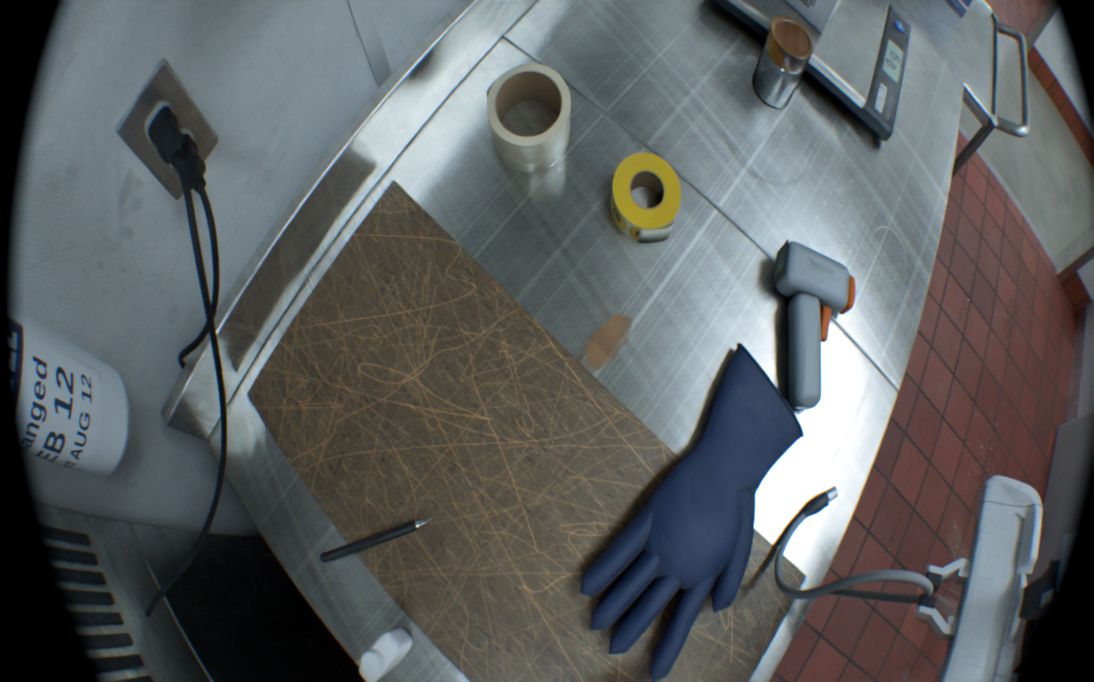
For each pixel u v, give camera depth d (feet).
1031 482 4.291
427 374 1.791
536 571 1.603
